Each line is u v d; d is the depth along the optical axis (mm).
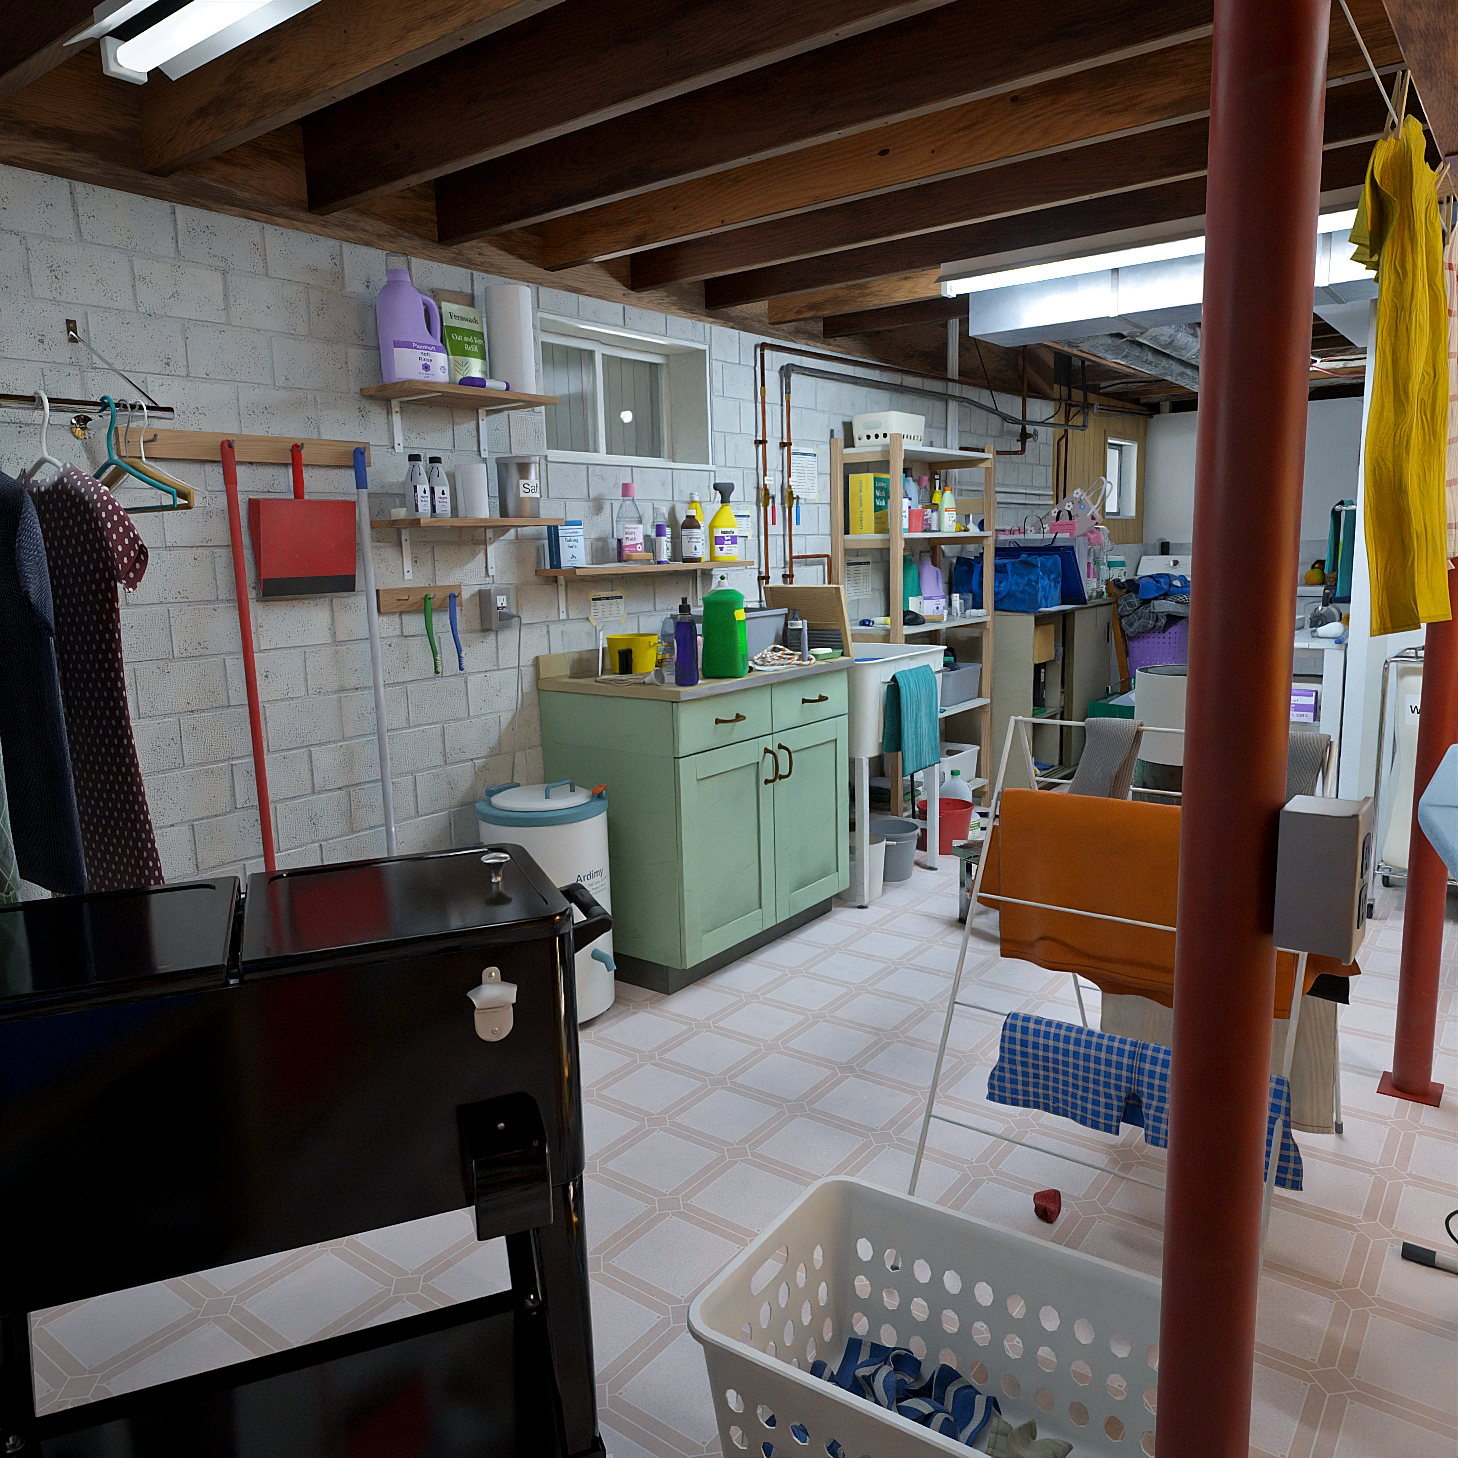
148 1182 1164
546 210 2862
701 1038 2856
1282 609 819
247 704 2551
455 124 2447
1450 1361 1687
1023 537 5586
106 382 2252
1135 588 5853
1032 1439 1541
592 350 3558
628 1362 1731
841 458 4426
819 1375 1651
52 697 1726
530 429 3166
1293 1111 2133
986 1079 2600
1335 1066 2219
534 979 1291
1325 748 1773
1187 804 875
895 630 4366
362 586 2764
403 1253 2014
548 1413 1501
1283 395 791
